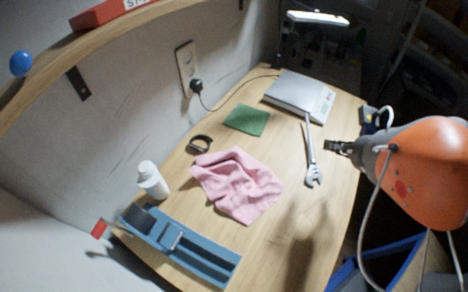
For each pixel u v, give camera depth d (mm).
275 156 587
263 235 455
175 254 404
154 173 426
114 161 404
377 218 1289
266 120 667
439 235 853
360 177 1505
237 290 378
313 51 1301
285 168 564
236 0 513
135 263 459
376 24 1190
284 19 939
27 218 168
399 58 1045
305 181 535
